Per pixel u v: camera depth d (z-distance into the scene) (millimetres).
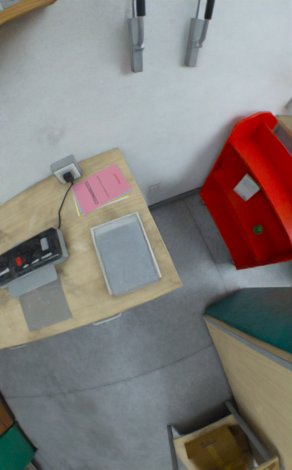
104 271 566
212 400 1166
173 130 733
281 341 453
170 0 164
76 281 575
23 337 526
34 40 181
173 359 1281
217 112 679
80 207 632
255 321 716
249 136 820
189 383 1222
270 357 466
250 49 328
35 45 195
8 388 1165
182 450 859
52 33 186
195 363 1266
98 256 570
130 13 195
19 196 656
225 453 678
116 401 1188
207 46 328
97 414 1147
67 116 462
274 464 302
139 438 1073
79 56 282
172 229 1525
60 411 1139
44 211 635
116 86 425
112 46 284
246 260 1340
